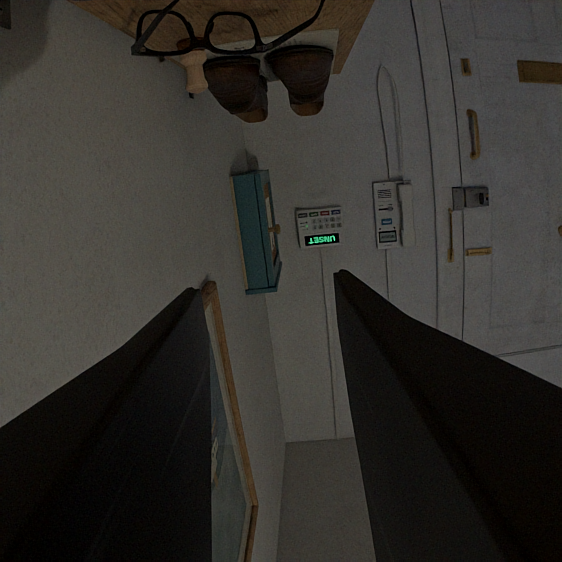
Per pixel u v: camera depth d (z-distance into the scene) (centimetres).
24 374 25.4
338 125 137.3
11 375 24.0
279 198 146.3
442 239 144.2
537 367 156.9
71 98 33.3
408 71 129.6
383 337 5.3
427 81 128.0
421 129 135.4
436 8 120.1
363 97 133.7
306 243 147.7
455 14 121.3
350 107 135.1
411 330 5.3
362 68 130.6
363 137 137.9
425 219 144.7
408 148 137.8
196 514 6.4
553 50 120.8
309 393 168.6
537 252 145.2
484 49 124.2
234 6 37.2
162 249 55.4
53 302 29.9
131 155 46.9
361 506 135.2
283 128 138.9
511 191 139.3
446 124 132.5
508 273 148.6
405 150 138.1
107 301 38.9
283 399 170.2
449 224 142.9
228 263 97.5
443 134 133.6
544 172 136.4
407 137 136.7
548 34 119.1
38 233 28.6
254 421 109.4
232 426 80.9
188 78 48.0
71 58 32.9
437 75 127.5
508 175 137.7
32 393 25.9
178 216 63.5
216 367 74.8
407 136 136.6
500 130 133.1
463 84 129.1
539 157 134.4
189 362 7.2
